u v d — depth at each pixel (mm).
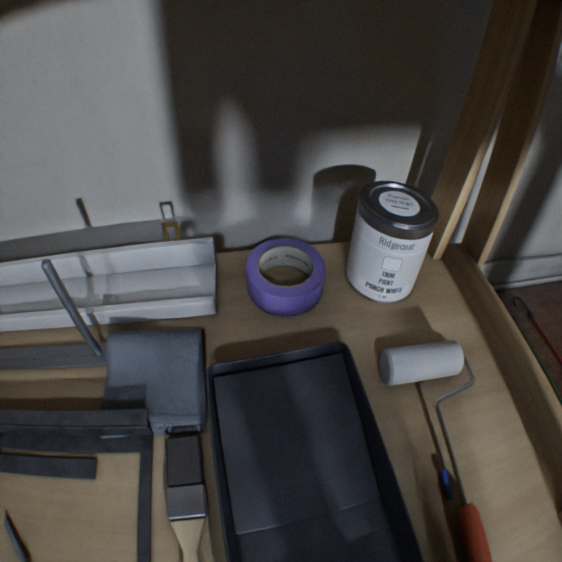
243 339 416
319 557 250
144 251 454
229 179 550
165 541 254
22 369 361
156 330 419
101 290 446
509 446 316
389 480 271
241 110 473
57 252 581
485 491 285
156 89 427
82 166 480
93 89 404
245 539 260
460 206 459
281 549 255
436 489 292
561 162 610
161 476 297
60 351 380
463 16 398
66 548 233
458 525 256
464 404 356
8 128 402
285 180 569
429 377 359
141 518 263
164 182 532
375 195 421
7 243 540
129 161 493
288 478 291
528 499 272
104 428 302
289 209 611
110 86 408
